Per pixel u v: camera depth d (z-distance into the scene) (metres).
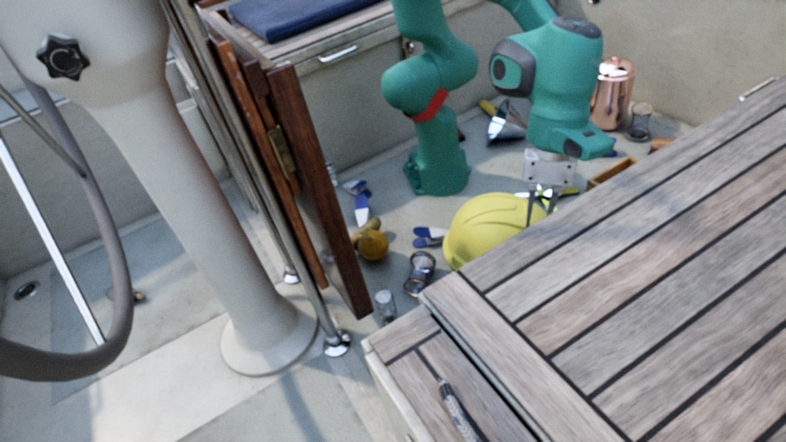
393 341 0.539
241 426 0.952
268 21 1.300
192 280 1.284
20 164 1.289
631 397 0.449
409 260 1.199
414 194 1.384
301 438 0.913
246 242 0.917
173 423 0.985
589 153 0.681
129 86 0.633
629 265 0.558
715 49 1.240
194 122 1.320
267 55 1.233
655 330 0.494
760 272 0.523
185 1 0.555
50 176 1.341
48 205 1.378
